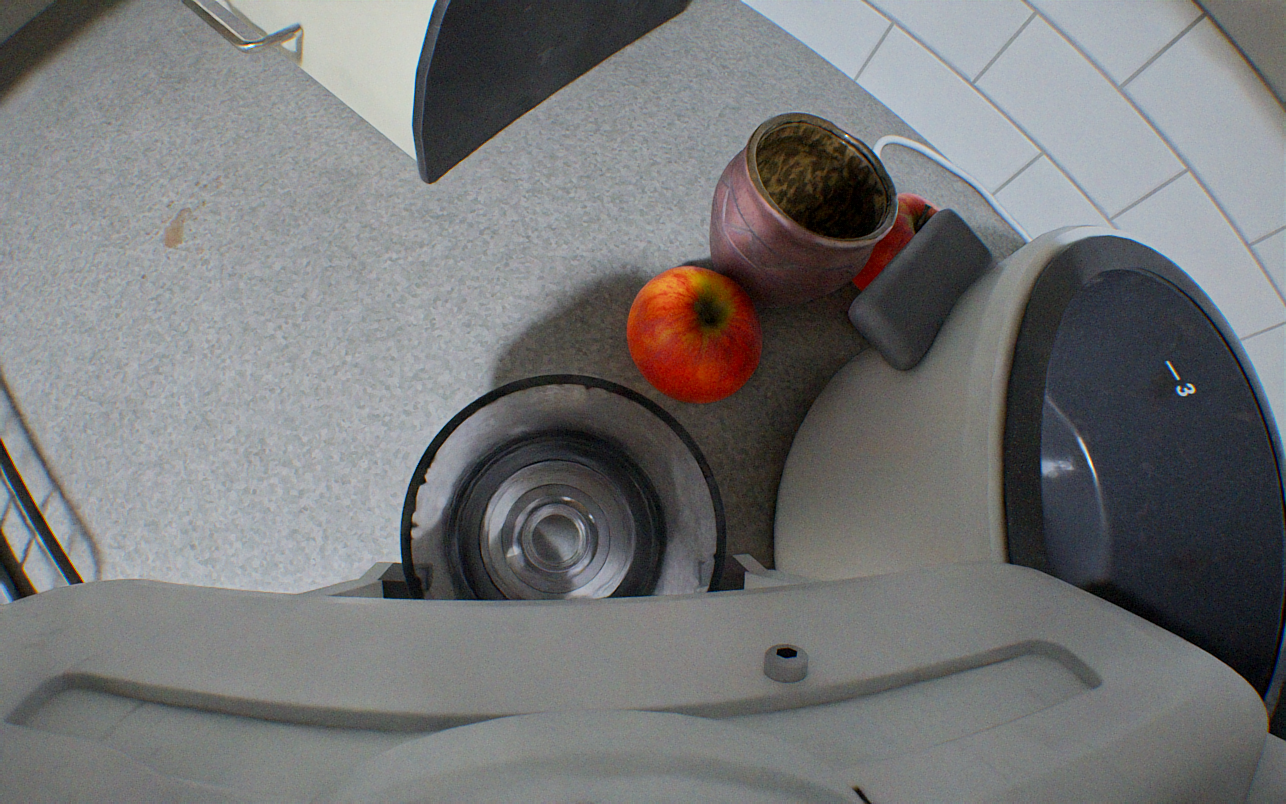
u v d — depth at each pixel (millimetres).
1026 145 330
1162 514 221
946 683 63
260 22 285
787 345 311
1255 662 142
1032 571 93
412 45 227
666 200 323
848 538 188
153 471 228
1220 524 187
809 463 235
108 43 289
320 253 276
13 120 257
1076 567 248
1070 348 234
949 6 294
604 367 287
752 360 247
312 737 50
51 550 205
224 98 292
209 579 221
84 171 260
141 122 277
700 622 82
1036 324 143
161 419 236
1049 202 349
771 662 65
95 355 235
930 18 310
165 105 283
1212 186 243
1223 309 287
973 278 188
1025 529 124
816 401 268
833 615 83
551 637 77
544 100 330
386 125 282
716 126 348
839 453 210
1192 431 203
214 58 300
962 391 144
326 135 297
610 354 290
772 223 230
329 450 251
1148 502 230
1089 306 200
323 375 260
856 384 227
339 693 57
